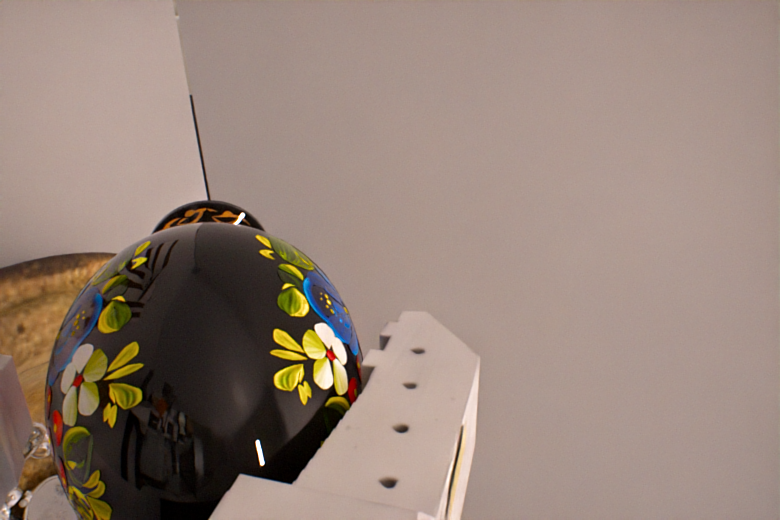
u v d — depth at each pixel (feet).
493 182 0.932
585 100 0.849
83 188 0.931
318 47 0.996
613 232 0.878
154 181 1.051
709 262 0.836
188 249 0.315
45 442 0.814
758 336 0.834
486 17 0.876
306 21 0.993
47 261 0.706
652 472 0.943
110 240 0.974
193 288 0.290
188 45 1.100
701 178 0.814
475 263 0.977
